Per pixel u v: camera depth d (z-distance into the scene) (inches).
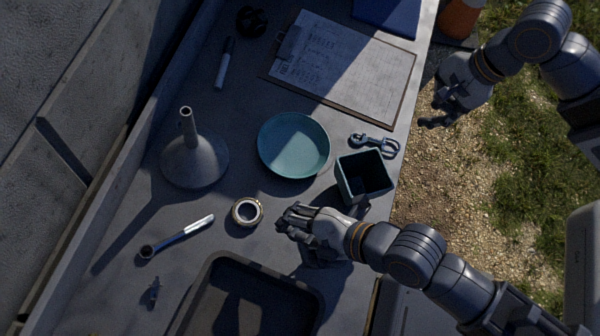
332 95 36.21
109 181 27.21
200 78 34.82
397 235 22.47
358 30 39.50
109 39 23.94
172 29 32.32
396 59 38.90
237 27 37.09
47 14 18.27
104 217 27.88
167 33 31.65
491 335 19.52
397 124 36.46
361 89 36.97
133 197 30.24
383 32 40.10
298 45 37.58
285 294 29.37
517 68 22.73
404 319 53.30
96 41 22.71
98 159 27.64
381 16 40.54
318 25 38.82
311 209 25.68
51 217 24.35
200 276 27.50
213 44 36.29
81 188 26.72
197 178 30.30
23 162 20.12
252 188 32.03
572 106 22.18
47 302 24.07
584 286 28.97
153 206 30.25
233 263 28.80
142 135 29.50
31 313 23.71
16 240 21.73
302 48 37.53
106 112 26.53
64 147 23.47
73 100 22.48
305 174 32.63
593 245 29.54
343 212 32.57
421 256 20.39
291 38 37.37
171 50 33.61
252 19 36.23
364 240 22.53
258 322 28.40
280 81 35.91
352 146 34.89
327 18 39.40
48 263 26.14
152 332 27.22
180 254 29.33
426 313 54.12
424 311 54.17
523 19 20.97
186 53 32.60
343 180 29.89
